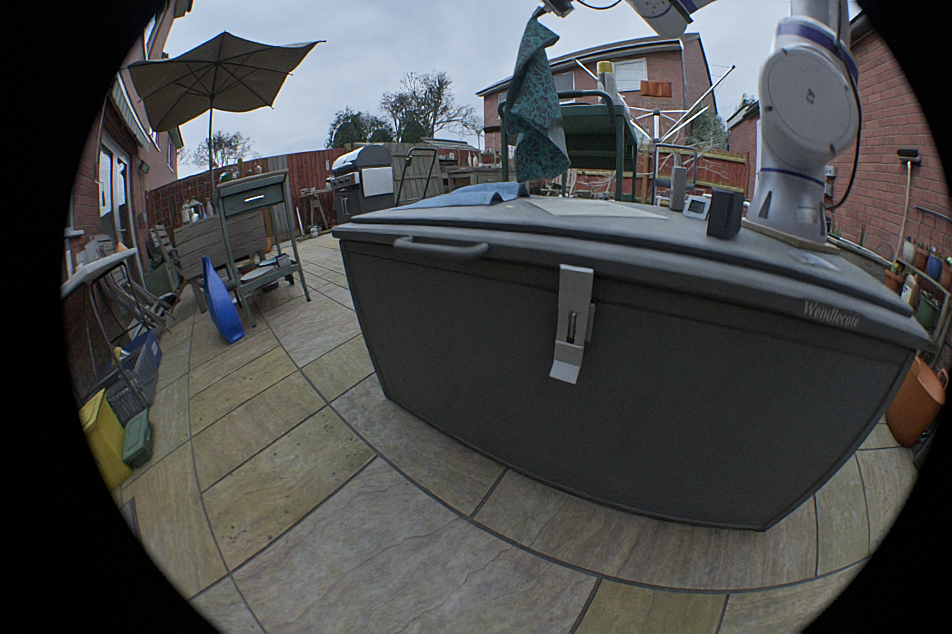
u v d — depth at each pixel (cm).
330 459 51.7
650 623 16.0
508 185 69.9
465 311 41.1
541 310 33.8
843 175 93.8
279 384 74.2
